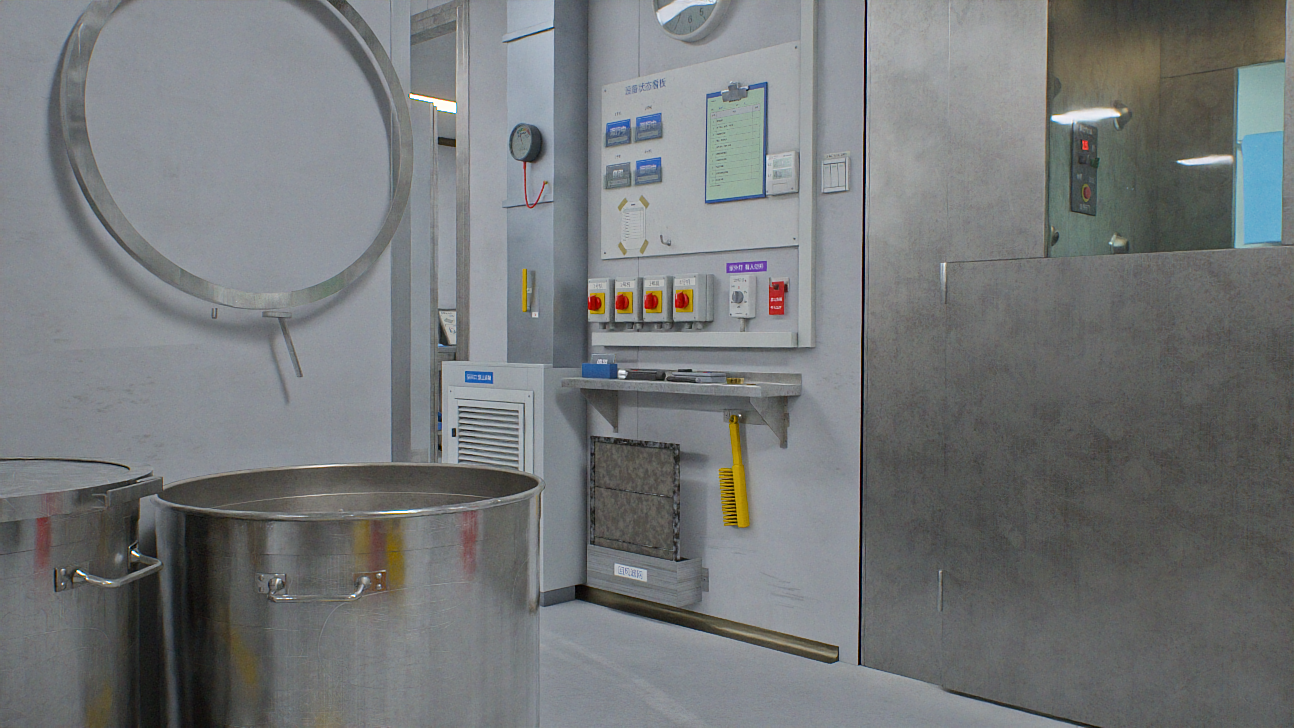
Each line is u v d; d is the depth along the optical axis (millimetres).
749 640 3099
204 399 2034
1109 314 2359
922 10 2710
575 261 3544
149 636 1972
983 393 2569
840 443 2899
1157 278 2288
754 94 3057
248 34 2078
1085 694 2411
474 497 2163
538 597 1891
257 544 1577
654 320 3271
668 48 3312
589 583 3446
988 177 2550
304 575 1575
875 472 2830
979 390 2576
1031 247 2480
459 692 1669
